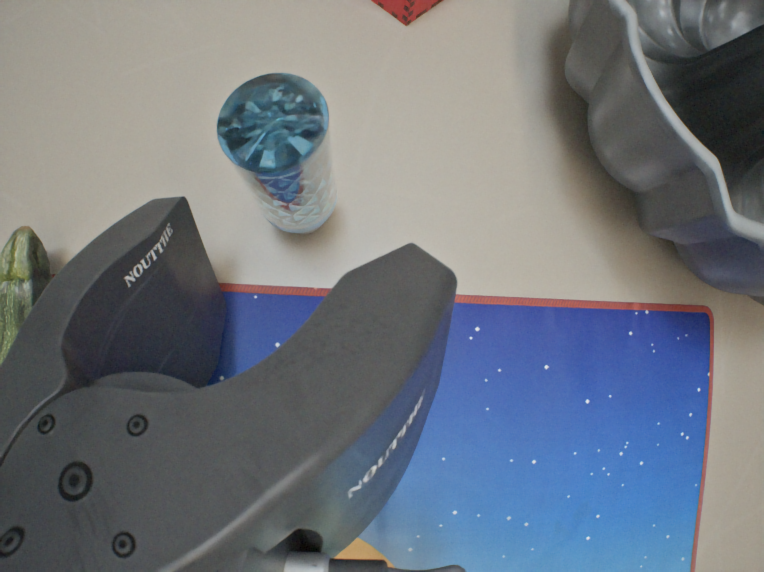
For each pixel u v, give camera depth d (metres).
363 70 0.222
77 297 0.098
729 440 0.213
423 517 0.196
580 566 0.197
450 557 0.194
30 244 0.163
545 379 0.207
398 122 0.220
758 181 0.217
